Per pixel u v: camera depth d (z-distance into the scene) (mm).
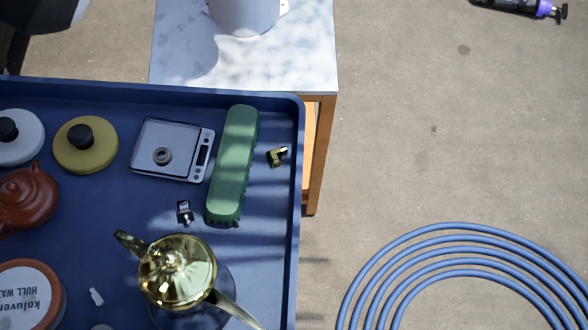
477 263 1723
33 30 473
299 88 1131
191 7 1209
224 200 887
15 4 449
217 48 1165
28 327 801
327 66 1157
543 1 2115
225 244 918
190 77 1132
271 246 920
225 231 928
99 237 915
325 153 1382
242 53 1162
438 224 1766
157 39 1169
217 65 1147
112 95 1003
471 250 1736
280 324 867
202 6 1199
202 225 931
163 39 1169
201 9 1196
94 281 884
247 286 890
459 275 1705
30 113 985
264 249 917
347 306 1646
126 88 980
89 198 943
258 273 900
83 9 488
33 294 821
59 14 466
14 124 944
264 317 870
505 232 1763
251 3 1113
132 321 860
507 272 1719
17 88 997
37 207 885
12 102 1017
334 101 1167
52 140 987
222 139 936
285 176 975
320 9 1221
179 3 1212
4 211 879
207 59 1152
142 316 864
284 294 887
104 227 922
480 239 1752
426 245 1738
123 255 904
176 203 946
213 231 927
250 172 976
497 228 1771
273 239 925
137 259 902
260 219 939
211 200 886
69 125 977
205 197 952
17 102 1017
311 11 1217
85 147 953
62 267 891
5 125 936
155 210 939
